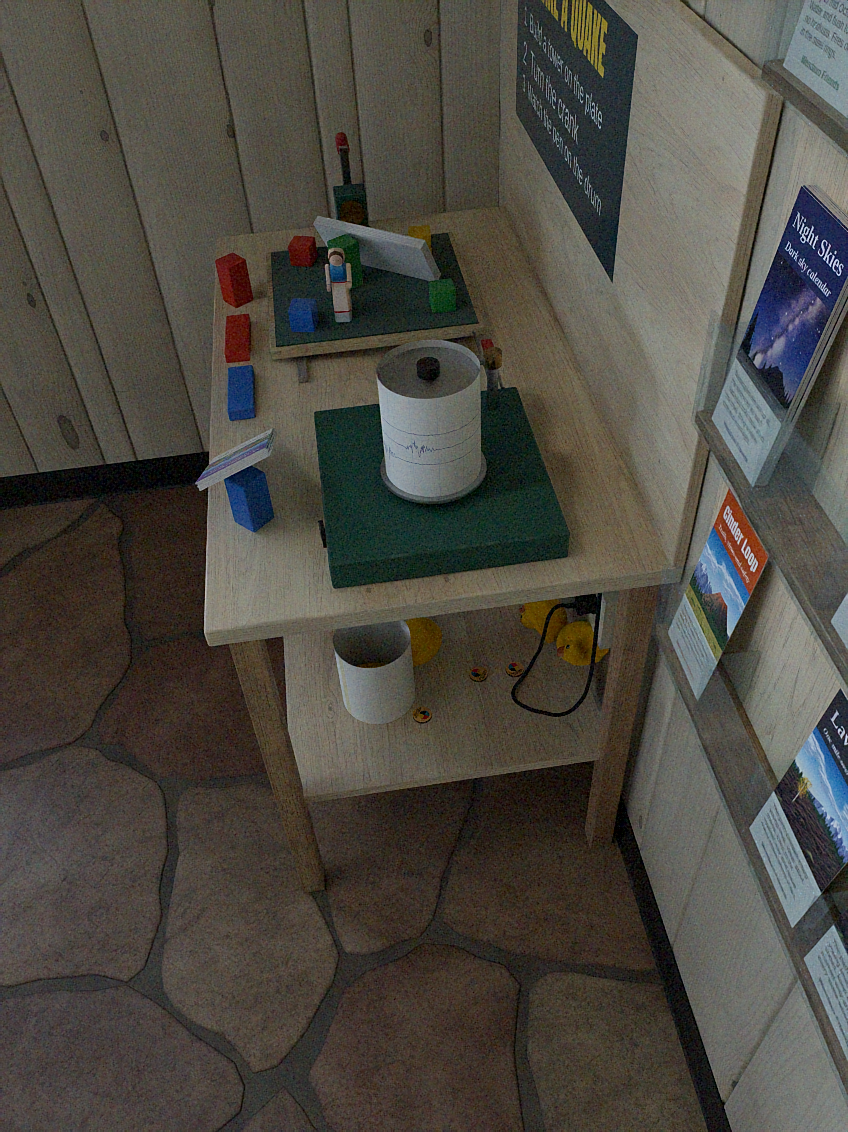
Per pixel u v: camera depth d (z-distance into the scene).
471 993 1.546
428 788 1.817
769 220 0.845
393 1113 1.429
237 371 1.497
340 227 1.607
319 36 1.792
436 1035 1.503
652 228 1.084
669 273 1.050
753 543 0.887
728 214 0.880
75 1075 1.489
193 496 2.460
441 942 1.610
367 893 1.675
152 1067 1.491
